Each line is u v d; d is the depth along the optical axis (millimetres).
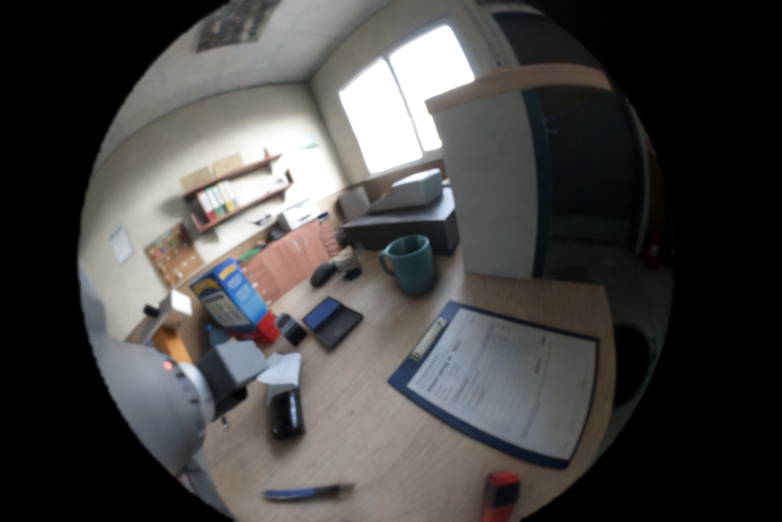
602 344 100
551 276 972
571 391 89
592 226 912
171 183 950
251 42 578
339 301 378
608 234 804
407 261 291
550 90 99
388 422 156
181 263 1119
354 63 1254
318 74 1548
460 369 179
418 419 149
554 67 63
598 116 414
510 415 110
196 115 928
